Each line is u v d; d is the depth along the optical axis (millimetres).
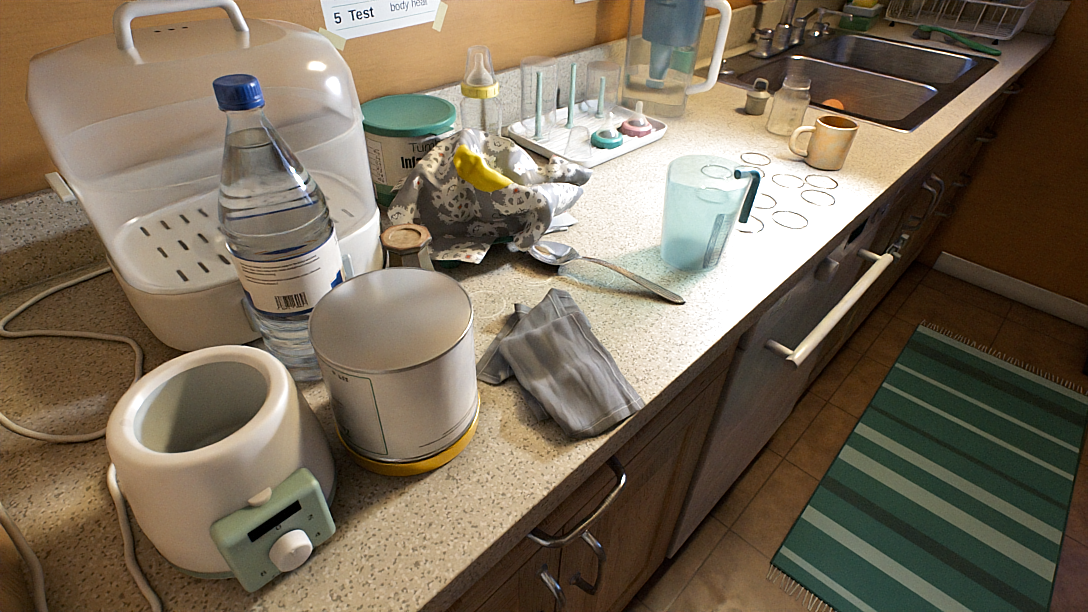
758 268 731
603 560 686
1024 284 2166
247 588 379
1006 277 2198
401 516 445
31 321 611
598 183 908
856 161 1005
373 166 779
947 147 1457
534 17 1044
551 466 485
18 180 622
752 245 775
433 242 702
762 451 1612
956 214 2236
